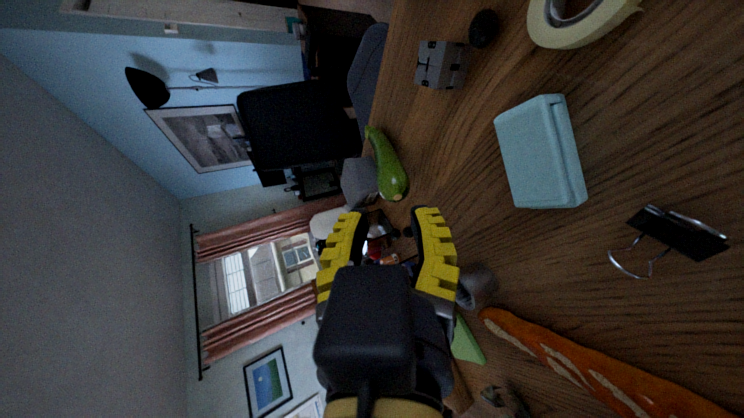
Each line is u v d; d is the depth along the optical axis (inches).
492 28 6.58
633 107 4.84
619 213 5.53
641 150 4.91
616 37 4.79
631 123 4.93
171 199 110.40
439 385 2.55
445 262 4.16
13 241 44.93
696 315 4.85
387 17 54.08
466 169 9.66
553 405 8.95
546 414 9.40
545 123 5.40
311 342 97.84
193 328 90.44
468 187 9.84
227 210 121.42
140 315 70.45
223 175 117.34
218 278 102.33
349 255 4.46
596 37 4.92
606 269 6.09
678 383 5.41
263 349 92.34
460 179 10.15
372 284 2.12
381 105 14.86
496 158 8.20
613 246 5.82
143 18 65.46
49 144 58.19
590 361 6.49
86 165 67.47
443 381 2.49
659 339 5.51
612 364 6.17
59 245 53.20
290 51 81.31
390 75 12.93
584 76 5.42
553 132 5.39
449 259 4.11
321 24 45.23
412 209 5.71
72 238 56.73
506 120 6.25
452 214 11.34
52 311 47.85
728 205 4.12
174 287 91.70
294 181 132.91
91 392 50.51
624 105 4.95
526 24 6.20
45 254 49.77
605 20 4.41
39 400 41.66
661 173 4.74
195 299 92.27
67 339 49.02
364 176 17.44
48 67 58.53
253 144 39.26
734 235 4.15
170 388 73.53
